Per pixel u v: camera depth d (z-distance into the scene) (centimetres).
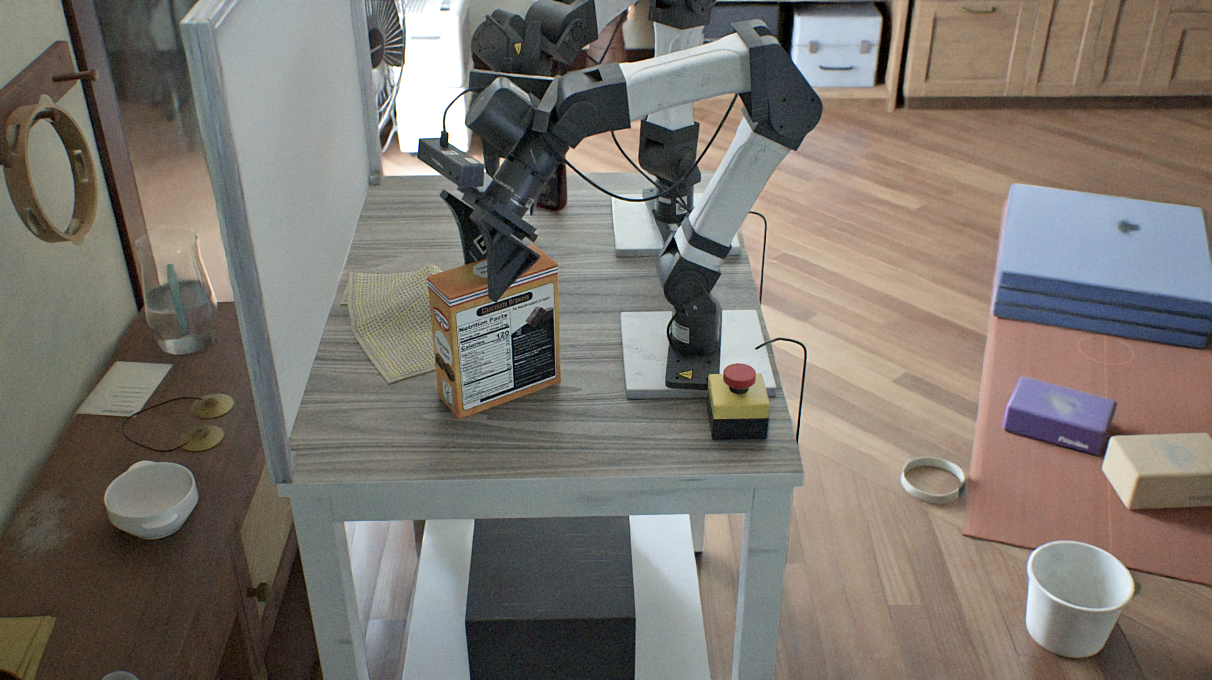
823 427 297.1
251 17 135.4
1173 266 333.2
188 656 156.8
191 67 114.9
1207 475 265.5
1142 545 260.4
